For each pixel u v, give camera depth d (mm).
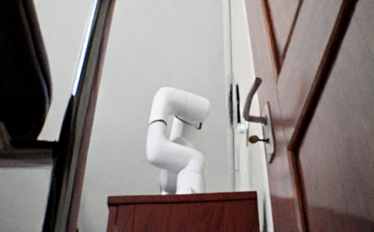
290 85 1110
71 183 371
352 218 728
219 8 3218
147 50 3423
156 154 1536
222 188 4288
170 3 3198
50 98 419
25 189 4332
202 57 3457
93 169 4155
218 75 3551
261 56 1412
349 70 811
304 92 1010
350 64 809
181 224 1227
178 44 3392
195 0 3184
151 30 3324
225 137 3918
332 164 835
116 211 1269
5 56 364
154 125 1587
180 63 3489
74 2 3190
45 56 405
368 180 695
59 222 346
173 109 1667
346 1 843
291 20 1176
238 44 2336
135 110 3754
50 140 403
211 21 3279
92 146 3989
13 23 349
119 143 3966
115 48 3413
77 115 415
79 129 406
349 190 753
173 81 3586
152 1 3189
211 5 3205
